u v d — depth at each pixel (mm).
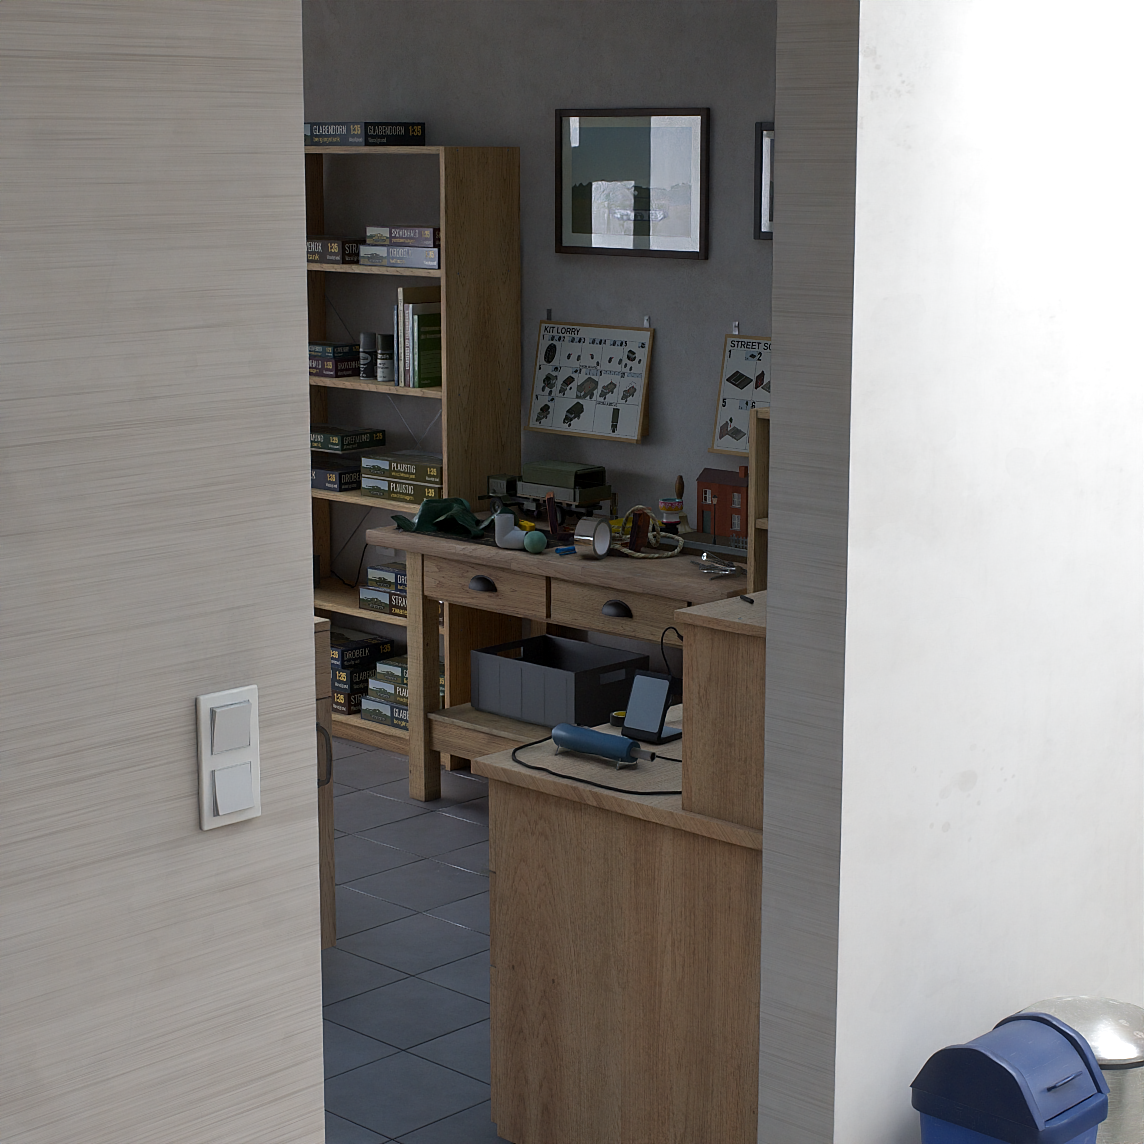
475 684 6391
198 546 2497
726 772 3651
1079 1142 3477
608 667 6212
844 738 3412
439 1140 4249
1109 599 3920
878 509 3399
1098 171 3719
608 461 6575
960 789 3659
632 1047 3880
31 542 2342
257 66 2471
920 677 3536
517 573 6043
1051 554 3765
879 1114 3611
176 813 2523
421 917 5473
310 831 2668
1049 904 3906
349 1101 4422
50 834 2405
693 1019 3773
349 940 5315
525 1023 4058
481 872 5811
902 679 3501
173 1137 2579
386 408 7203
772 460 3432
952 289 3464
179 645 2496
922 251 3396
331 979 5067
